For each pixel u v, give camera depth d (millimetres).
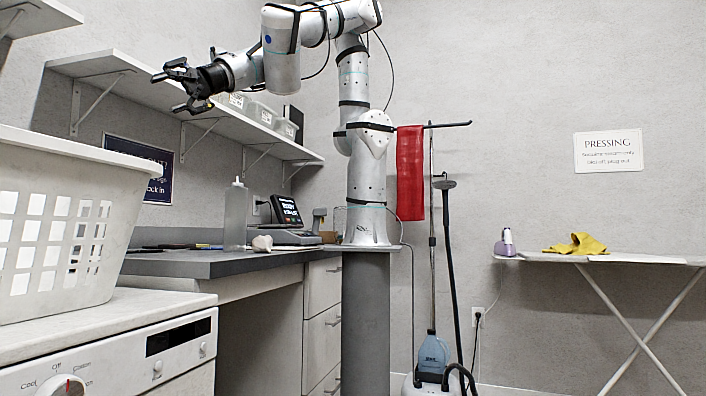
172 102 1325
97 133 1193
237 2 1946
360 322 1056
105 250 603
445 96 2233
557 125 2029
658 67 1907
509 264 2041
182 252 1097
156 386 588
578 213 1960
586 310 1909
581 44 2028
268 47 923
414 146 2020
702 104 1835
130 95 1260
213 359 717
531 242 2017
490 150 2125
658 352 1800
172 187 1488
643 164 1886
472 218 2123
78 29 1140
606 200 1925
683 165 1836
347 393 1057
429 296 2158
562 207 1985
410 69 2317
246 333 1366
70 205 536
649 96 1907
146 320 565
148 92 1230
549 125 2041
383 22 2401
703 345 1750
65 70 1066
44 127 1043
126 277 848
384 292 1083
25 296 496
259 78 1012
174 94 1246
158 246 1272
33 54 1019
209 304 703
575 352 1907
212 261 791
